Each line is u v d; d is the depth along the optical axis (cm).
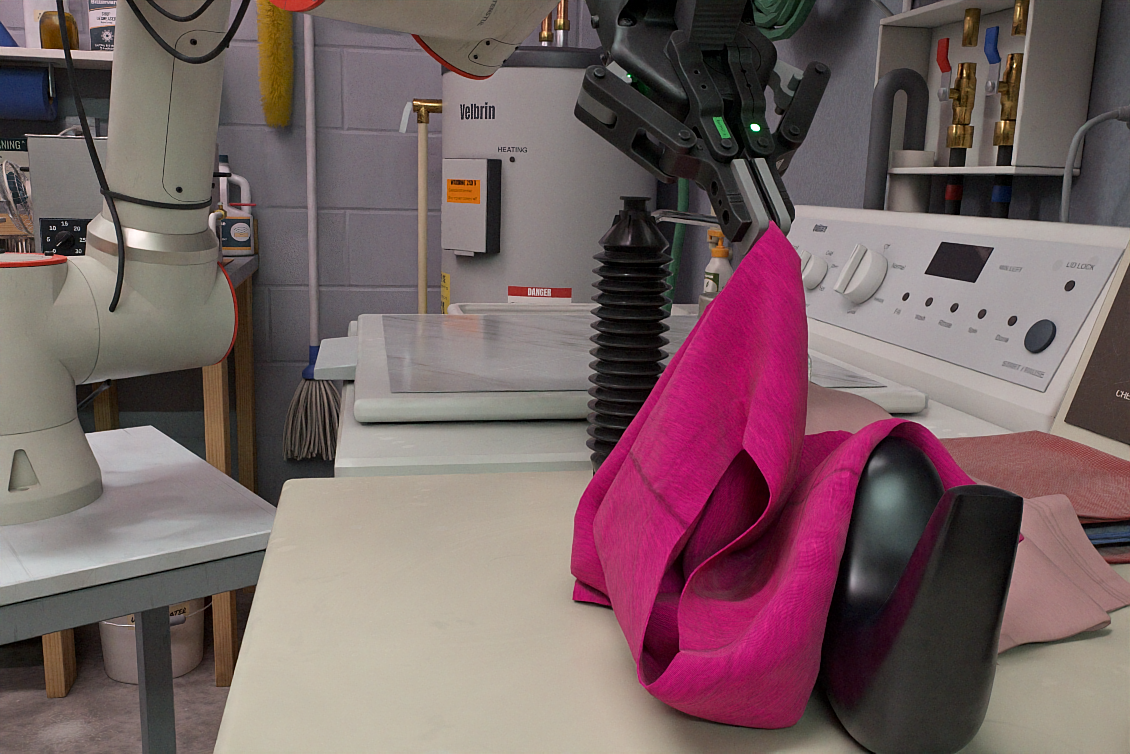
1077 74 103.5
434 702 37.6
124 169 87.1
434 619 44.6
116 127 86.5
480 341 106.1
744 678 33.1
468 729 35.8
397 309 268.6
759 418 39.1
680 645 35.3
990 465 63.2
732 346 41.2
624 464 42.9
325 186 258.8
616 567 40.6
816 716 37.4
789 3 155.1
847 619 35.0
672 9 46.7
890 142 134.0
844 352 113.0
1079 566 50.1
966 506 28.1
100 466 98.1
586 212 214.4
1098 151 103.5
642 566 38.3
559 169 211.3
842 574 36.4
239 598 263.3
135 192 87.5
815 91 46.5
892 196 130.1
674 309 206.9
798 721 37.0
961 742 33.0
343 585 48.0
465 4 55.2
